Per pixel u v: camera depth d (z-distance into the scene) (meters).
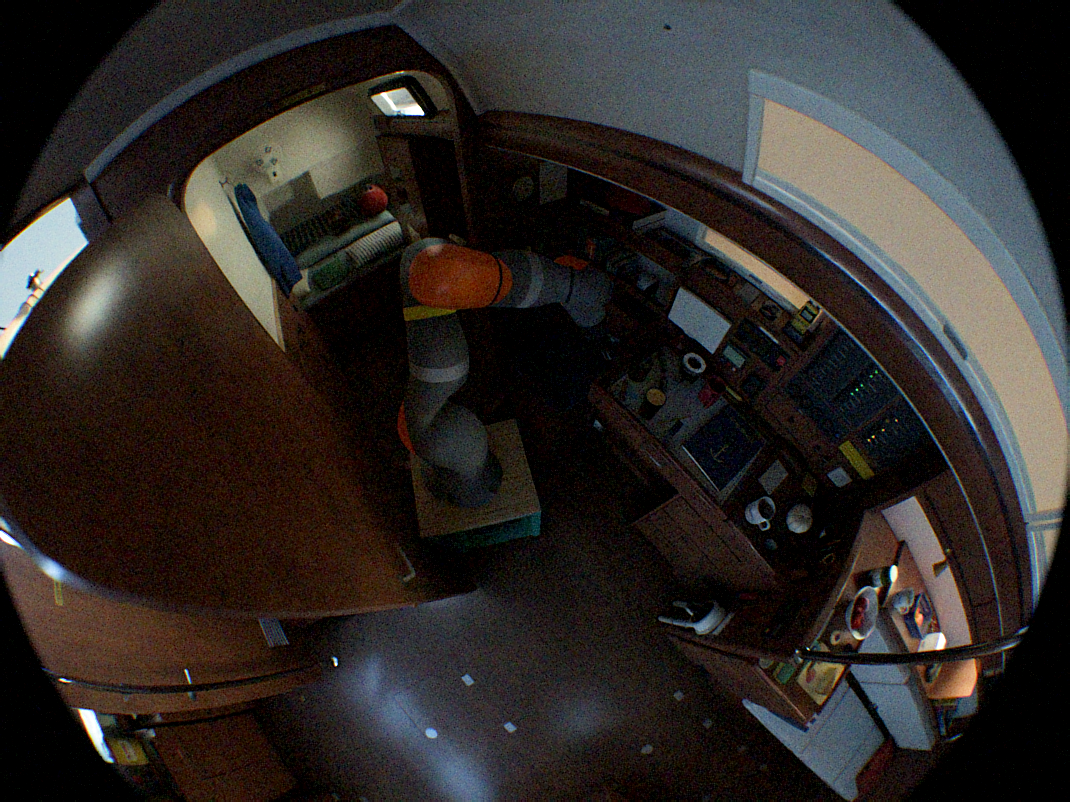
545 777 0.913
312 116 1.017
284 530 0.373
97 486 0.083
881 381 0.550
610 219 1.097
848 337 0.609
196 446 0.260
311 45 0.275
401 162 1.313
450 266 0.484
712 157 0.361
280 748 0.803
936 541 0.459
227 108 0.267
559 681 1.252
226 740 0.518
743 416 1.093
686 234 1.134
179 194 0.319
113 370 0.135
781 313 0.911
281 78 0.302
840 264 0.274
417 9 0.282
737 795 0.582
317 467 0.653
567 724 1.108
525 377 1.667
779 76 0.140
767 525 0.806
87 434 0.084
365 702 1.140
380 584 0.566
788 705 0.467
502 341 1.637
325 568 0.415
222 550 0.220
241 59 0.180
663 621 1.328
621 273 1.318
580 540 1.655
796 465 0.934
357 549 0.584
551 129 0.557
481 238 1.076
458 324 0.659
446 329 0.629
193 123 0.226
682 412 1.115
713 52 0.180
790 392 0.902
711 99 0.260
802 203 0.277
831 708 0.569
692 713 1.052
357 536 0.631
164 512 0.160
